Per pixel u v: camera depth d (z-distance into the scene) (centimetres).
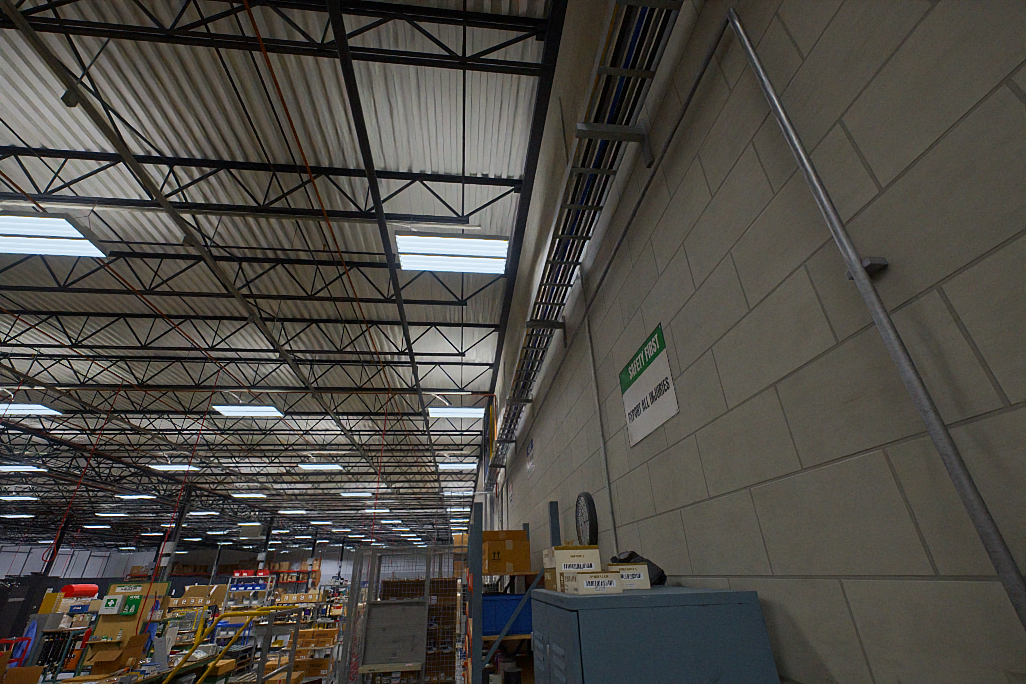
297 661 834.6
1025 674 57.1
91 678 512.7
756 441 110.4
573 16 327.2
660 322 166.3
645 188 174.5
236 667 997.5
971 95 64.9
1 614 1028.2
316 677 818.0
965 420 64.6
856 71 84.4
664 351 162.3
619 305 212.2
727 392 123.1
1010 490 59.1
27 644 920.6
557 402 348.2
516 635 281.1
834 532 86.7
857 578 81.4
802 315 96.3
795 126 99.9
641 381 182.7
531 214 521.9
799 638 94.9
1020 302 58.5
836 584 85.9
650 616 98.2
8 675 412.0
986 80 63.1
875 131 80.1
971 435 63.8
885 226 77.7
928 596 69.0
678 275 153.5
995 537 57.3
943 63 68.9
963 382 64.9
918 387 67.2
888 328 72.2
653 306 173.4
